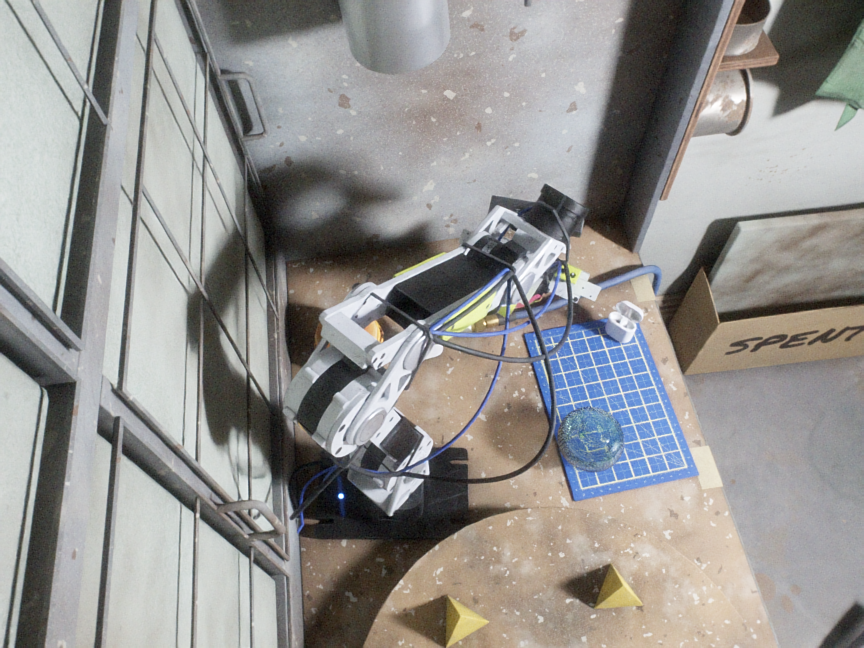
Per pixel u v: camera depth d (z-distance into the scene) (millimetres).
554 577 885
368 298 643
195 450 571
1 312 308
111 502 391
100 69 509
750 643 841
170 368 573
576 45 899
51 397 380
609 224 1215
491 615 865
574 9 852
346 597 926
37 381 378
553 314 1129
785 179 1557
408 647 850
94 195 431
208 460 641
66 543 350
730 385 1928
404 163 1037
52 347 363
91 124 482
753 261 1687
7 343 343
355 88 907
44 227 396
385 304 634
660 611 861
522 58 904
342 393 618
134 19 572
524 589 879
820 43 1235
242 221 942
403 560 947
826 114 1395
